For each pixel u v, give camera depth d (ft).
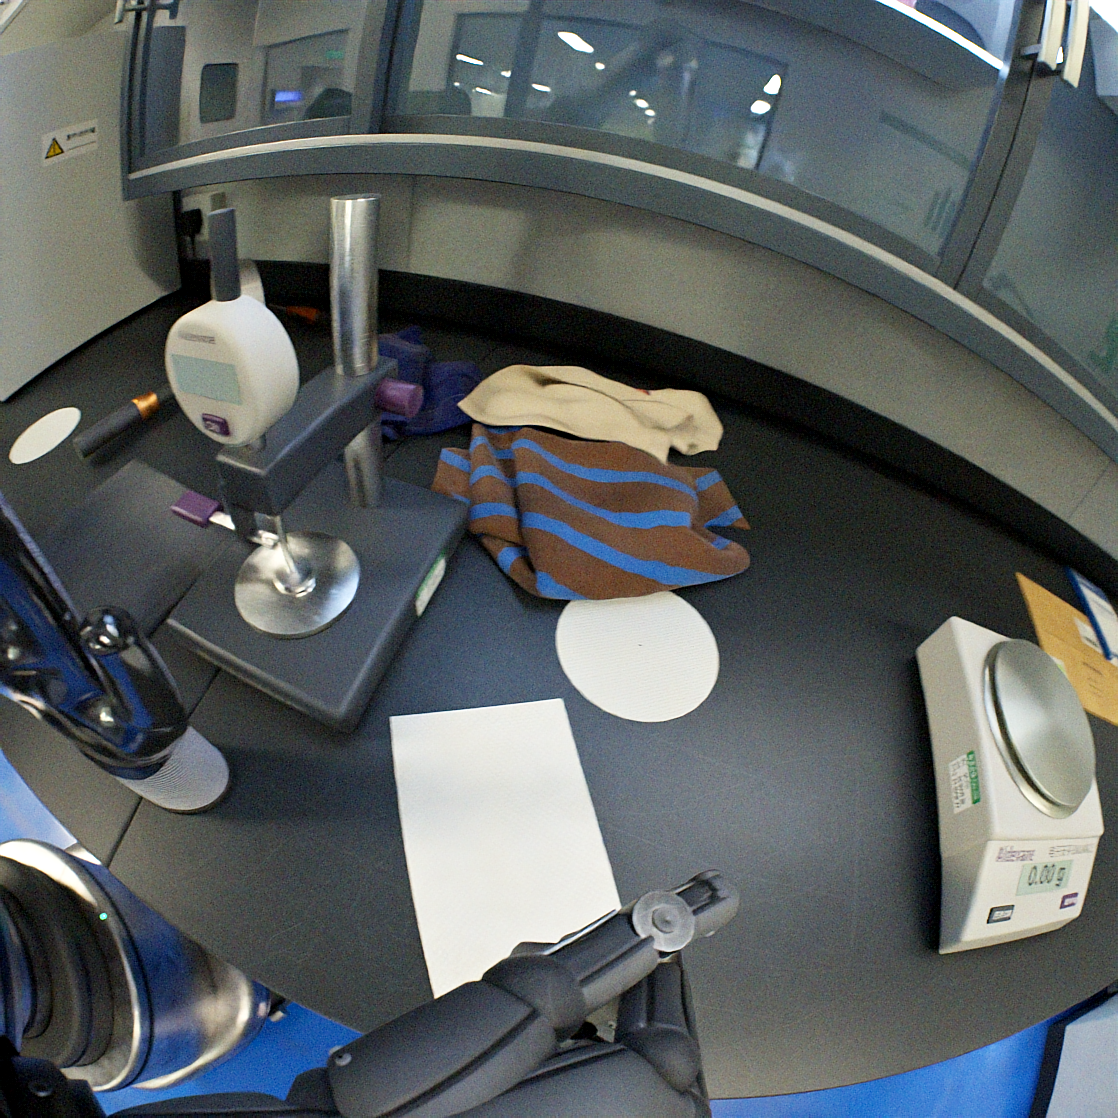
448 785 0.781
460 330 2.027
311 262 2.020
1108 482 1.548
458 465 1.361
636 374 1.996
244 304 0.468
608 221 1.674
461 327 2.053
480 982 0.182
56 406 1.264
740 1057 0.480
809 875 0.743
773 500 1.551
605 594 1.090
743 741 0.941
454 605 1.053
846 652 1.154
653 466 1.318
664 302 1.862
